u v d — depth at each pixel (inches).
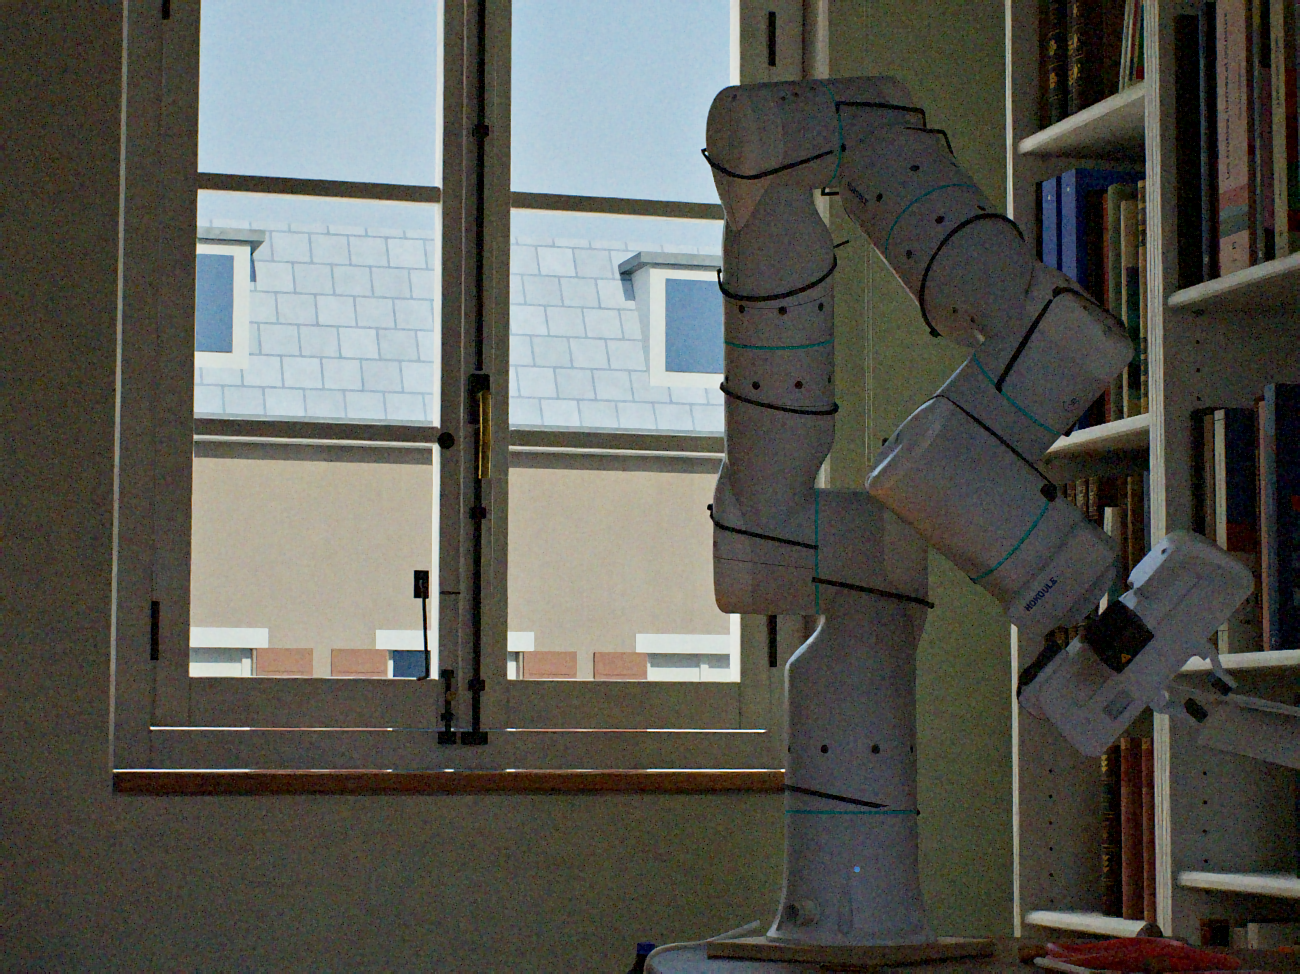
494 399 157.26
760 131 99.04
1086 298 90.54
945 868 159.80
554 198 159.65
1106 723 90.30
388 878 150.46
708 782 154.91
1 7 148.53
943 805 160.10
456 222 157.52
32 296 147.68
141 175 153.07
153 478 151.83
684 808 155.61
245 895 148.18
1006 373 90.05
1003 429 90.49
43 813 145.53
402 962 150.29
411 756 154.60
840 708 102.71
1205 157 122.26
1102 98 135.70
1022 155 140.39
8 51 148.43
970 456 87.67
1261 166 117.78
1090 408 133.27
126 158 152.91
